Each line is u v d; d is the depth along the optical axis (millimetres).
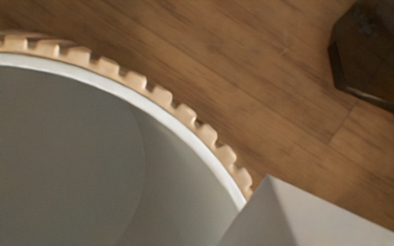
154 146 263
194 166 204
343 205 299
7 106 276
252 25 283
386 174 298
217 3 281
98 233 287
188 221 236
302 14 284
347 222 62
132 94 170
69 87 277
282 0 283
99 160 282
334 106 292
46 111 278
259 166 293
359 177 297
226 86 286
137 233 278
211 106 287
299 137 292
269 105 289
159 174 265
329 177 296
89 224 286
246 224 62
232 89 287
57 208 284
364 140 295
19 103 276
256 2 282
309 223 58
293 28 285
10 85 275
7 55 166
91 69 168
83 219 286
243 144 291
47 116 278
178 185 242
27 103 276
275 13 283
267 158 292
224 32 283
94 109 279
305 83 289
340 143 294
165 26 280
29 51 167
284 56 286
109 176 284
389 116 294
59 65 167
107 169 283
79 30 278
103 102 279
